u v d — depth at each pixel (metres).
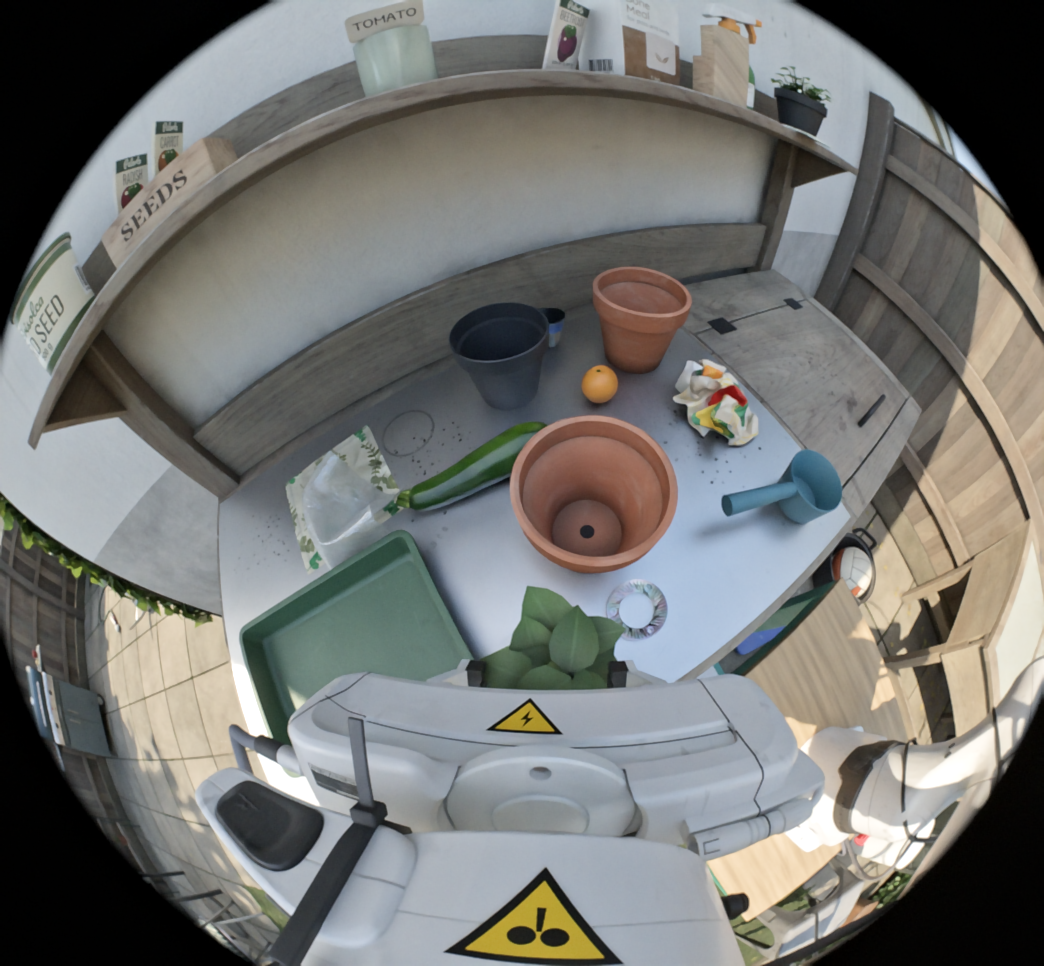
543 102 0.259
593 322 0.548
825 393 0.447
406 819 0.069
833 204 0.548
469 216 0.387
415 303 0.430
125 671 0.951
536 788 0.075
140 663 1.009
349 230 0.322
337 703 0.107
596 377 0.420
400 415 0.486
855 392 0.445
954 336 0.437
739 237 0.554
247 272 0.279
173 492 0.424
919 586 0.824
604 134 0.326
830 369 0.474
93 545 0.301
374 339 0.442
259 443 0.454
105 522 0.313
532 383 0.434
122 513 0.345
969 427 0.498
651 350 0.428
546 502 0.346
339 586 0.352
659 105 0.283
